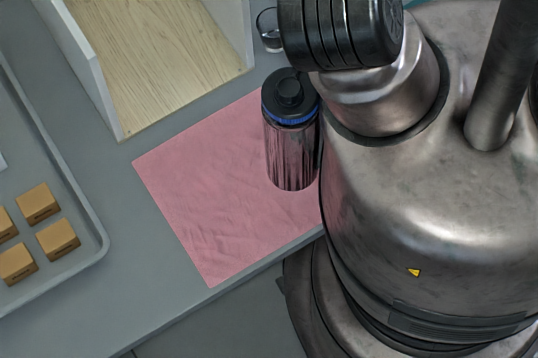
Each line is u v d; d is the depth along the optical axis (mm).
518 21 1014
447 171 1264
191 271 1504
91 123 1592
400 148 1280
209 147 1574
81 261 1507
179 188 1550
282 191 1547
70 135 1585
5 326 1475
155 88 1604
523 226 1240
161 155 1570
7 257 1471
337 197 1332
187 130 1585
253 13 1660
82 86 1615
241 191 1548
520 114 1278
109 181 1556
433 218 1245
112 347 1463
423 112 1274
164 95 1599
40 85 1617
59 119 1595
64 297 1491
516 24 1020
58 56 1635
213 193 1547
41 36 1649
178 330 2270
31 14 1664
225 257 1511
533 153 1268
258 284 2307
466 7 1353
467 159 1270
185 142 1578
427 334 1449
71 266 1505
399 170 1270
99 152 1574
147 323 1476
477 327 1382
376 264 1321
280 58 1630
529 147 1270
